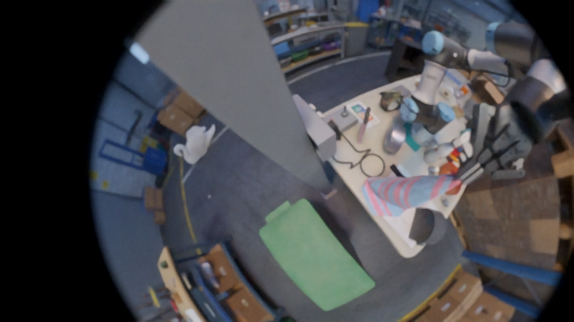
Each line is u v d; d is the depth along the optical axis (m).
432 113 0.305
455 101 0.578
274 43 0.890
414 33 3.024
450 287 0.819
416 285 0.901
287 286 0.946
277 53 1.031
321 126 0.201
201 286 0.733
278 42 0.920
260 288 0.918
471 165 0.100
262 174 1.232
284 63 1.324
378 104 0.535
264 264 1.003
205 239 1.029
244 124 0.104
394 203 0.334
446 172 0.420
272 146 0.169
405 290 0.897
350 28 1.123
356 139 0.488
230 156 1.301
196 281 0.800
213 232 1.063
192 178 1.248
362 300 0.897
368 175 0.448
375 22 2.449
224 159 1.295
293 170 0.287
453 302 0.531
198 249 0.976
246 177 1.229
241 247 1.039
